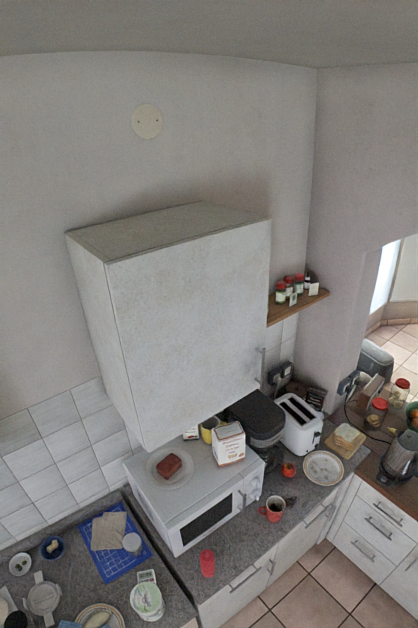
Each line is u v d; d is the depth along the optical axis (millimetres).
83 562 1209
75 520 1336
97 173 872
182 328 847
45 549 1228
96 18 495
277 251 1439
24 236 826
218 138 1045
